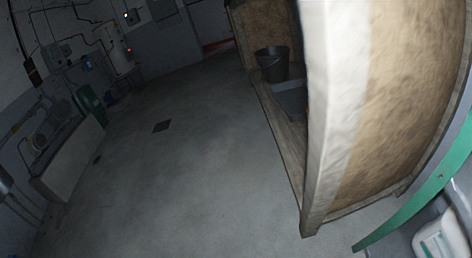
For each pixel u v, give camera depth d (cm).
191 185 95.5
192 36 300.6
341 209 47.3
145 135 156.6
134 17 248.0
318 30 14.5
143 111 208.5
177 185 97.9
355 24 12.2
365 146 27.3
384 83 18.9
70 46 177.6
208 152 114.2
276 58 113.6
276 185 81.6
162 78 317.3
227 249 61.9
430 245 18.3
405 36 14.0
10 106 76.7
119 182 112.1
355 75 15.7
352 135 21.6
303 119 88.8
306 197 39.6
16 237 45.5
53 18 129.3
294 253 53.4
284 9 127.2
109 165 133.9
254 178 88.6
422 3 10.0
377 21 13.5
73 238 73.0
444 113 24.4
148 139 149.0
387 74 18.0
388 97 20.5
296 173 65.0
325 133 21.0
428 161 35.7
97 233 76.7
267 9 127.4
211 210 79.6
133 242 70.6
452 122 24.5
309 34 16.8
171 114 175.1
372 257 32.4
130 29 271.9
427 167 38.2
